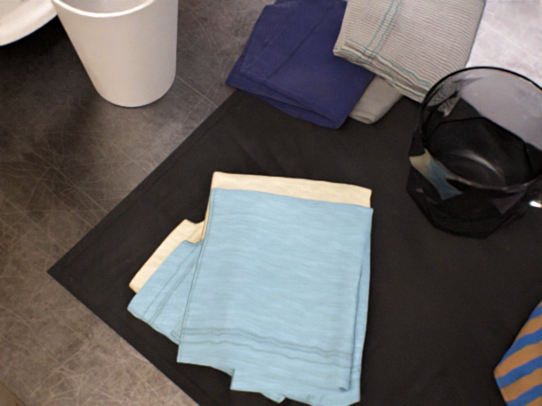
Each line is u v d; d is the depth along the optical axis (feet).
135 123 2.108
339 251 1.880
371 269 1.928
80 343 1.856
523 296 1.898
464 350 1.843
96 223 1.985
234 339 1.780
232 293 1.825
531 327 1.817
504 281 1.914
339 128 2.097
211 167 2.049
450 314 1.880
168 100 2.138
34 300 1.900
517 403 1.774
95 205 2.006
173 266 1.915
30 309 1.891
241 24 2.245
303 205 1.929
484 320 1.873
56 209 2.002
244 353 1.776
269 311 1.822
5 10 2.129
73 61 2.192
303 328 1.809
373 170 2.044
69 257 1.944
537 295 1.899
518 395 1.777
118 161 2.060
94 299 1.898
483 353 1.840
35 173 2.045
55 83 2.162
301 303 1.834
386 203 2.002
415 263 1.934
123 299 1.898
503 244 1.955
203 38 2.225
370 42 2.075
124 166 2.053
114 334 1.865
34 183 2.033
